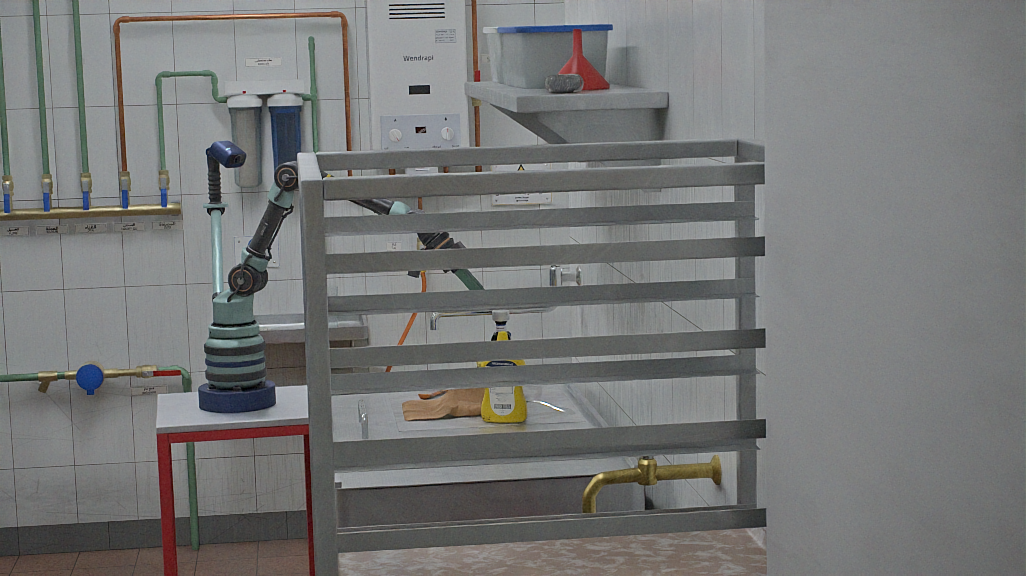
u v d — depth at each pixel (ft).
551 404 12.948
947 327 4.959
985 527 4.791
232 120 19.269
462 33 18.978
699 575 7.621
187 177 19.442
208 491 19.951
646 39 11.247
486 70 19.687
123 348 19.612
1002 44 4.549
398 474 11.033
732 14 9.074
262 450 19.963
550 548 8.071
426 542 6.905
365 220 8.058
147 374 19.353
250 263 13.195
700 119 9.875
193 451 19.663
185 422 12.933
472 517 10.874
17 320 19.426
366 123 19.603
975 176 4.739
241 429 12.930
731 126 9.193
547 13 19.684
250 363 13.274
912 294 5.180
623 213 8.202
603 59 11.692
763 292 8.707
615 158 8.165
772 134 6.289
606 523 6.986
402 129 19.030
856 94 5.515
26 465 19.657
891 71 5.244
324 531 6.768
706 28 9.643
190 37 19.239
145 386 19.687
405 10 18.869
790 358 6.228
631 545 8.085
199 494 19.943
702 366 8.350
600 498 10.959
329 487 6.747
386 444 6.832
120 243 19.450
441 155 8.063
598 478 9.715
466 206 19.869
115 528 19.877
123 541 19.909
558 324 20.187
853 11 5.504
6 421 19.563
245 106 19.008
